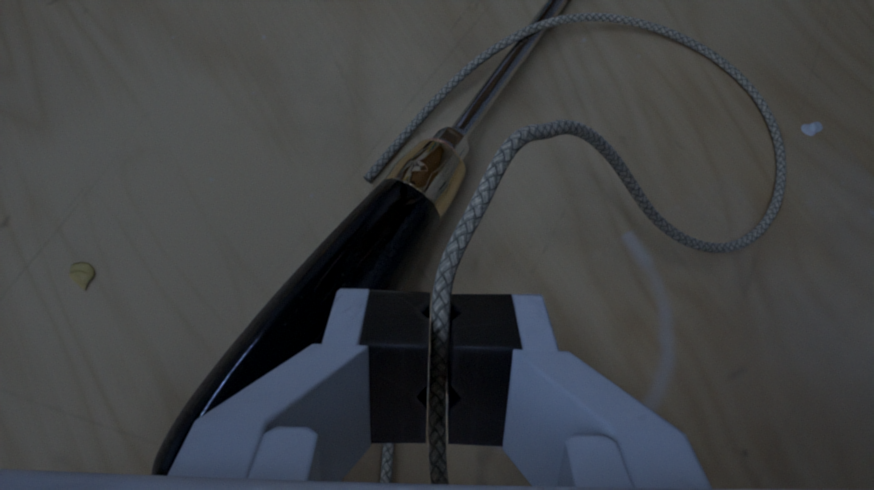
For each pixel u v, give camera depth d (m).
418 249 0.162
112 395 0.159
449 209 0.184
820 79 0.211
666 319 0.176
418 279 0.176
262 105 0.193
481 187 0.097
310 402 0.073
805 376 0.172
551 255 0.181
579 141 0.196
